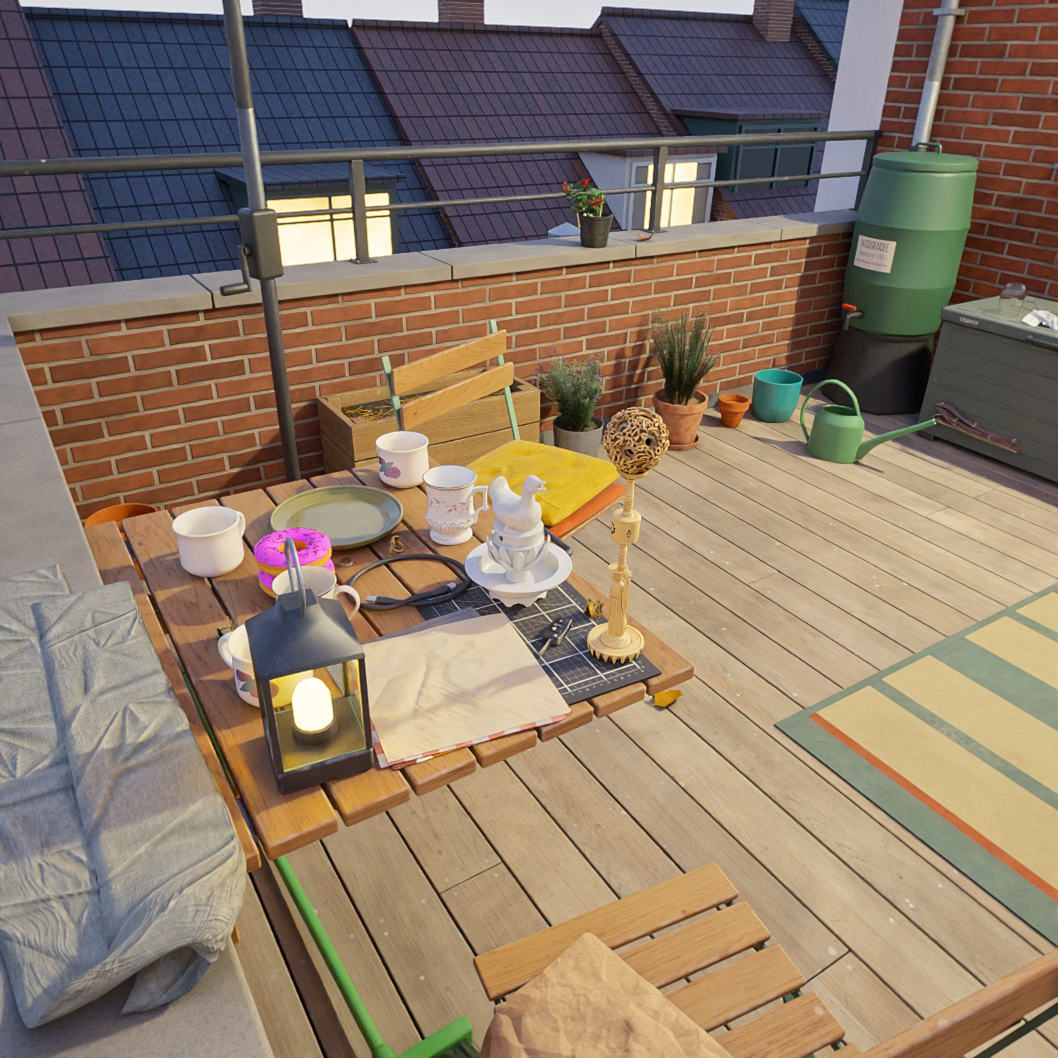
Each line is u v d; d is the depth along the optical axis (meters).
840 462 3.440
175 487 2.767
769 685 2.208
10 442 1.553
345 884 1.657
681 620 2.458
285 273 2.784
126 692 0.949
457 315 3.058
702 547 2.829
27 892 0.724
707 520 2.996
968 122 3.721
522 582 1.190
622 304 3.440
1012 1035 0.750
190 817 0.795
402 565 1.281
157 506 2.761
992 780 1.921
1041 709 2.136
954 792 1.887
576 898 1.637
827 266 4.000
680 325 3.375
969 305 3.458
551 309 3.265
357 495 1.460
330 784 0.894
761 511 3.063
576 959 1.017
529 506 1.127
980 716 2.109
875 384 3.882
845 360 3.960
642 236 3.482
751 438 3.656
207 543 1.204
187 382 2.649
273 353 2.152
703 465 3.403
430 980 1.487
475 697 1.010
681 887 1.115
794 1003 0.980
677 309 3.609
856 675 2.250
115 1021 0.631
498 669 1.055
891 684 2.212
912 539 2.902
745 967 1.018
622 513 1.008
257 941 1.546
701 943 1.045
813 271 3.963
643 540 2.862
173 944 0.633
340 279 2.747
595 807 1.838
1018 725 2.083
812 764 1.962
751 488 3.227
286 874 1.628
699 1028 0.948
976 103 3.673
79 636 1.037
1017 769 1.952
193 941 0.637
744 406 3.680
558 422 3.382
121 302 2.434
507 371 2.200
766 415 3.798
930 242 3.549
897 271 3.629
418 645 1.100
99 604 1.099
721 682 2.215
